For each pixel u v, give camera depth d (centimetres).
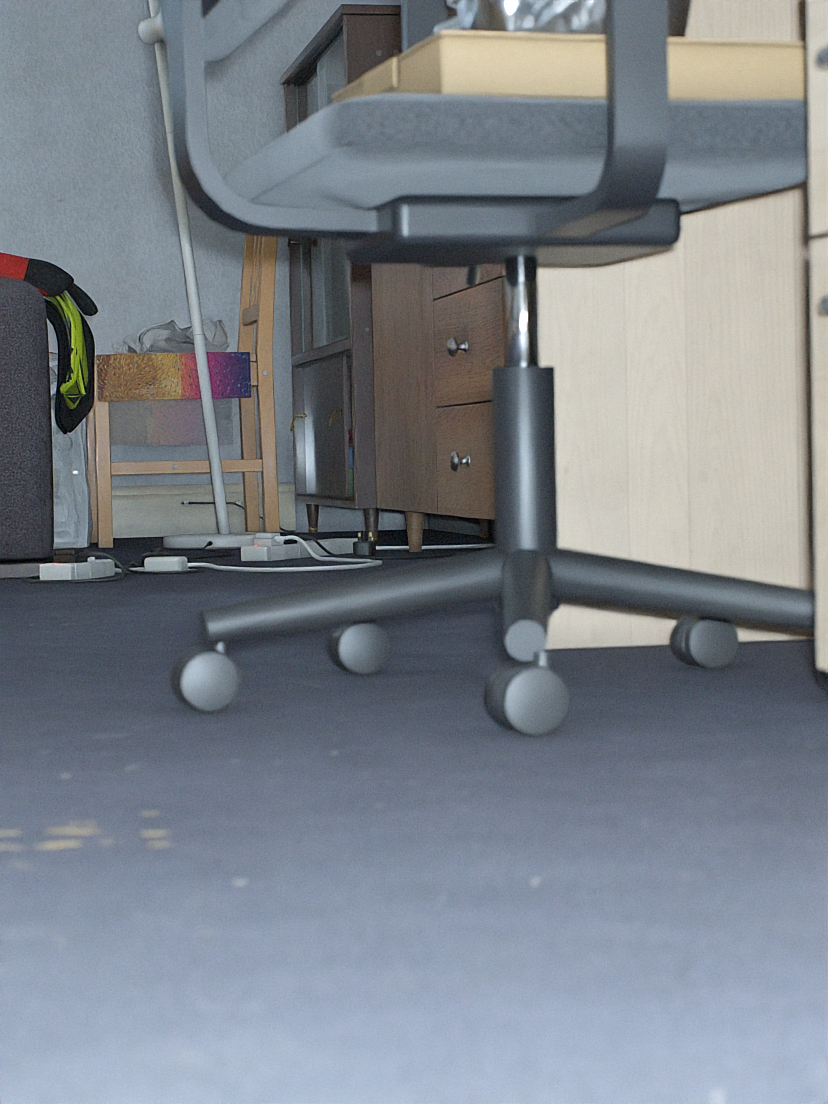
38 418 412.4
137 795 141.8
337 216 186.5
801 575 245.5
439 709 185.8
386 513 642.0
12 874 115.5
